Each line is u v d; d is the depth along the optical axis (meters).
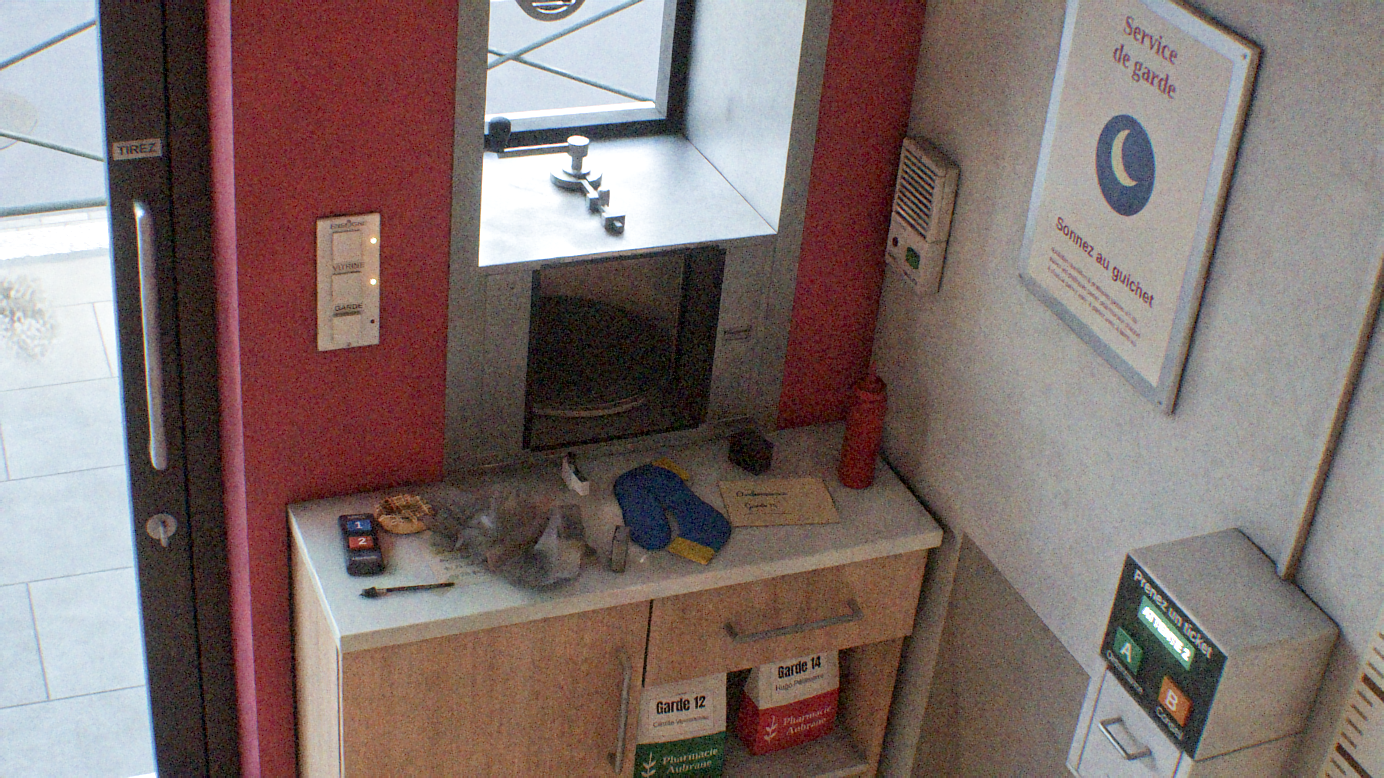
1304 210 1.939
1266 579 2.026
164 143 2.520
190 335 2.679
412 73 2.381
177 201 2.563
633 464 2.812
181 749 3.080
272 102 2.330
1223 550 2.069
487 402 2.692
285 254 2.448
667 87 2.970
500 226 2.677
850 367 2.913
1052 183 2.359
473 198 2.507
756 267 2.745
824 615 2.755
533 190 2.786
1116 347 2.275
